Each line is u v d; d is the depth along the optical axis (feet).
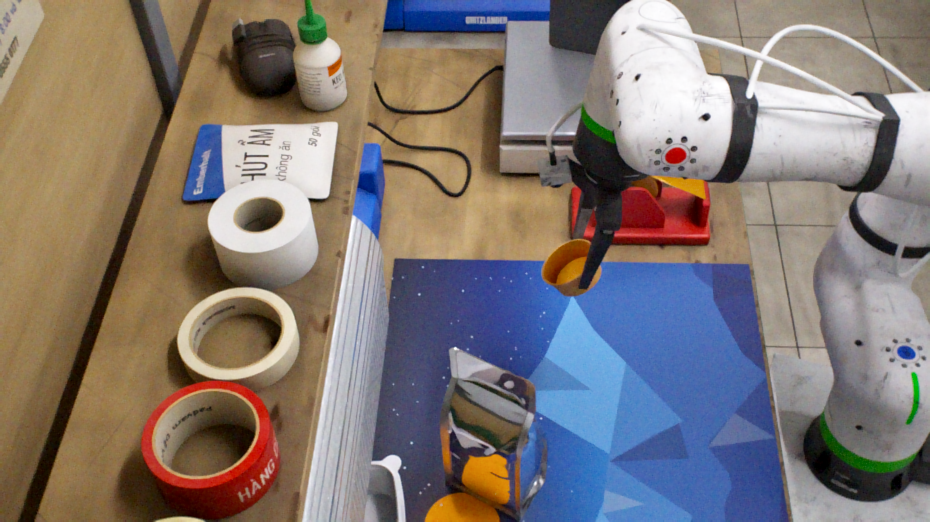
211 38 3.986
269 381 2.954
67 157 3.347
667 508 4.557
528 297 5.323
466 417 4.211
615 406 4.895
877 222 4.681
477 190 5.827
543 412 4.887
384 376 5.046
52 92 3.235
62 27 3.295
